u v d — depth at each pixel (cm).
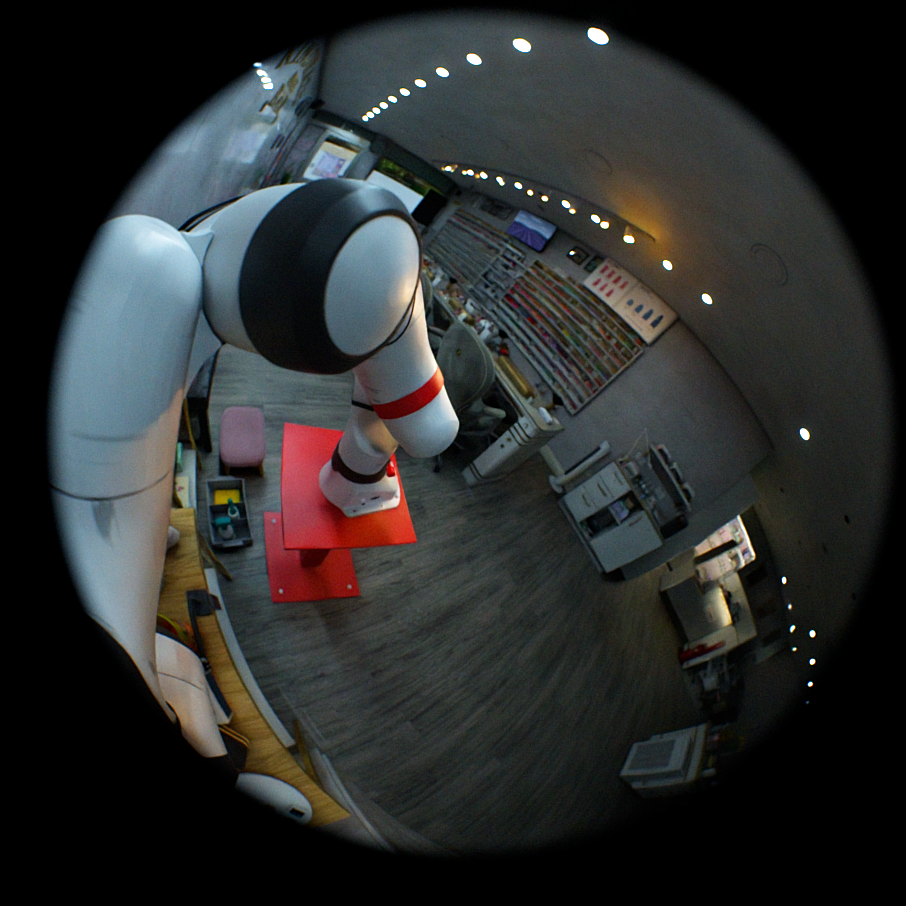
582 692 125.5
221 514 79.5
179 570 22.2
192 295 5.4
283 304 6.7
